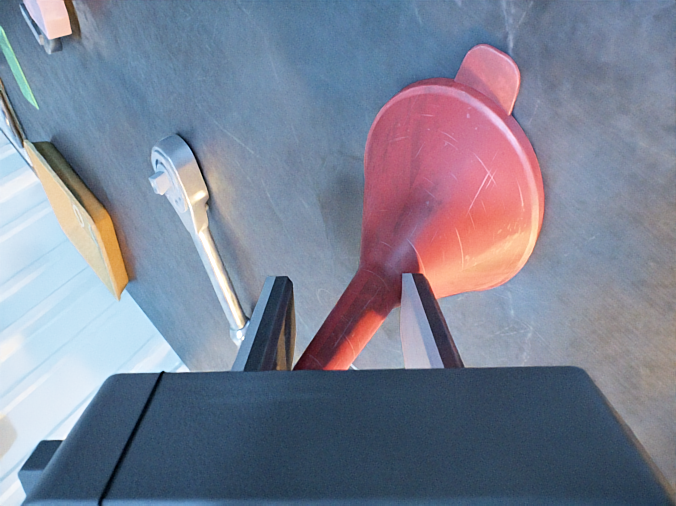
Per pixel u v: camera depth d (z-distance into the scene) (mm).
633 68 115
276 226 286
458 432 61
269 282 132
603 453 58
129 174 442
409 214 138
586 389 67
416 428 62
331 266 264
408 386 69
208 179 322
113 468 58
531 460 57
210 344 549
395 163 148
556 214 149
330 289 278
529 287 172
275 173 256
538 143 142
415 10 148
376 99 178
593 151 131
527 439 60
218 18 223
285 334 118
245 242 331
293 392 69
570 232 149
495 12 131
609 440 59
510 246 149
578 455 58
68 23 334
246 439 62
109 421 65
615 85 119
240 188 295
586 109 127
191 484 56
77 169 580
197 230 335
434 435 61
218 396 69
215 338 520
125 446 61
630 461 56
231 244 351
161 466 58
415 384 70
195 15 235
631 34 112
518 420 63
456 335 216
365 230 149
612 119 124
